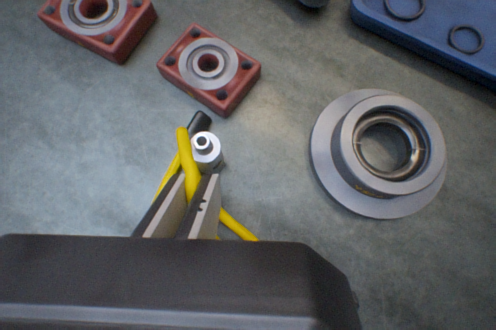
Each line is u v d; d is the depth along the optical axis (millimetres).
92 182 199
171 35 226
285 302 60
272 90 215
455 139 207
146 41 224
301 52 222
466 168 202
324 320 59
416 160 182
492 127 209
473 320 180
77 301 62
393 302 182
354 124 180
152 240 77
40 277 68
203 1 233
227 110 197
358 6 209
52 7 213
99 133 207
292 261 70
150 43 224
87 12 221
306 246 75
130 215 194
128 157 203
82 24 207
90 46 211
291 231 192
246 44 224
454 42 217
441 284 184
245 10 231
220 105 193
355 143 185
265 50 223
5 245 77
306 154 204
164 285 65
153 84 216
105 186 198
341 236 191
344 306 69
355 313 71
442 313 181
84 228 192
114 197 197
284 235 191
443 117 210
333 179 190
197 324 58
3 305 62
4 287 66
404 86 216
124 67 219
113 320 59
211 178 134
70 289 65
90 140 206
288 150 204
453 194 198
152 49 223
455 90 215
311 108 212
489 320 180
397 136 198
